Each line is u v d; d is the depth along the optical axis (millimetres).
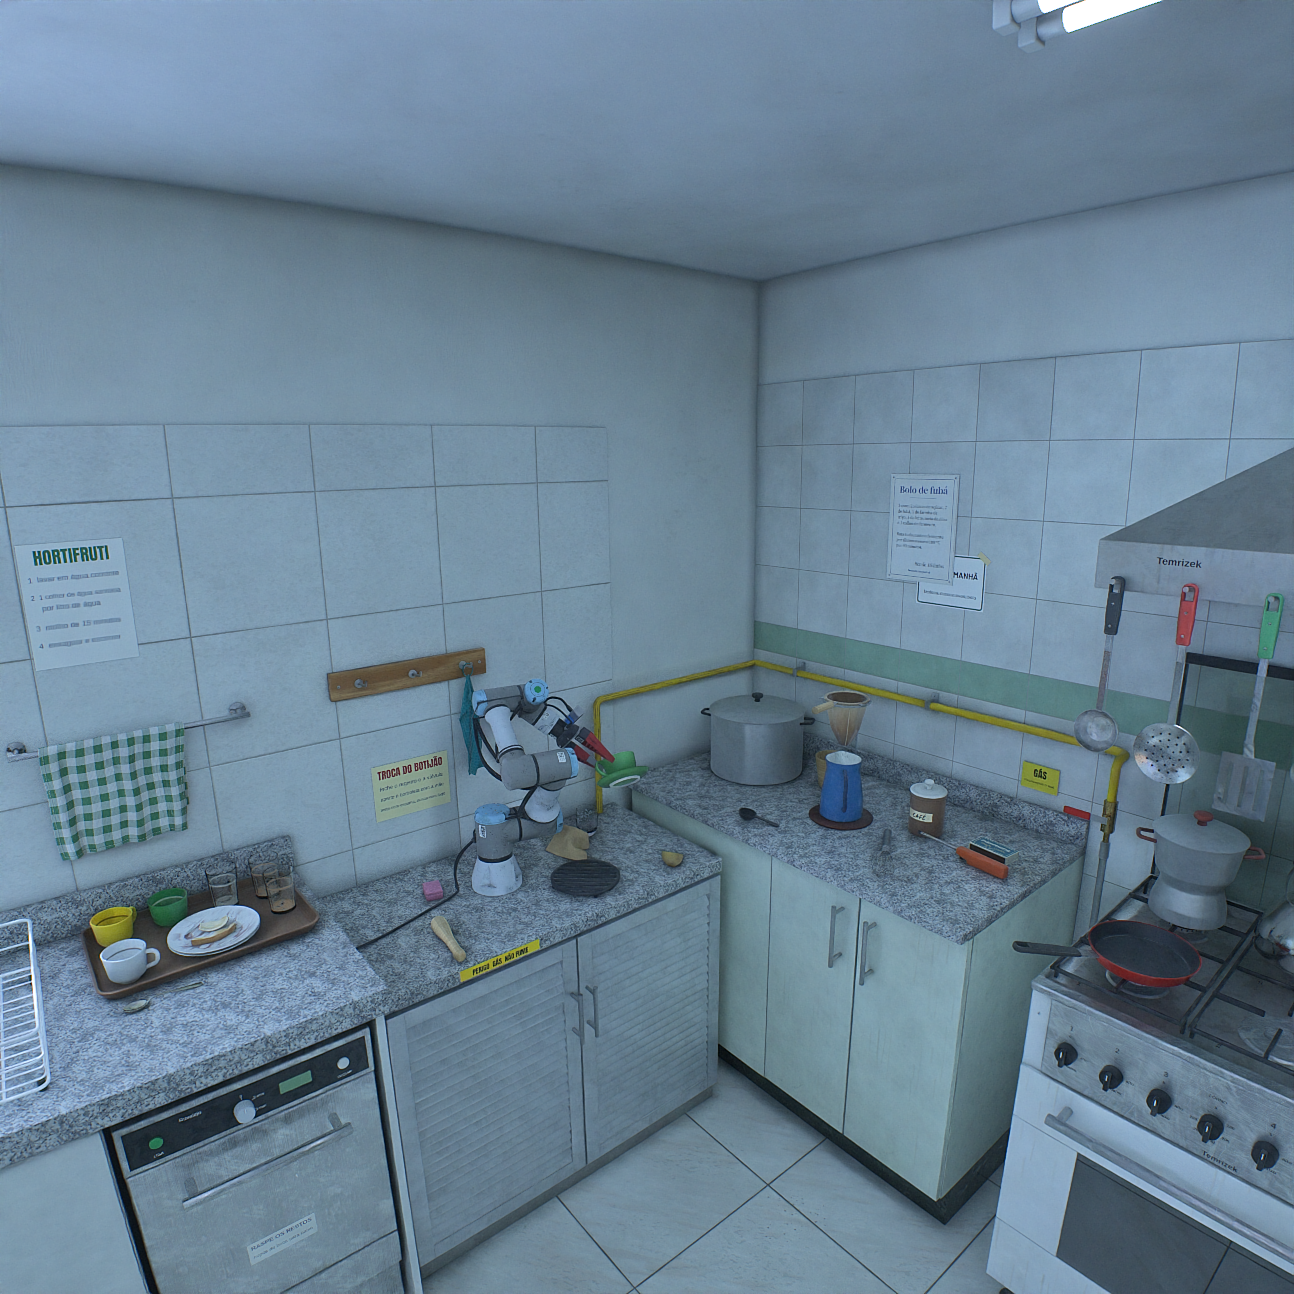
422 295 1912
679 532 2558
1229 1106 1253
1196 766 1327
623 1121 2112
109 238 1495
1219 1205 1280
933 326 2150
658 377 2402
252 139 1348
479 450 2069
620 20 1012
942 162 1521
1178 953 1512
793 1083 2184
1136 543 1383
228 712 1787
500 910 1932
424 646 2065
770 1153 2153
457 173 1565
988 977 1780
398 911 1928
